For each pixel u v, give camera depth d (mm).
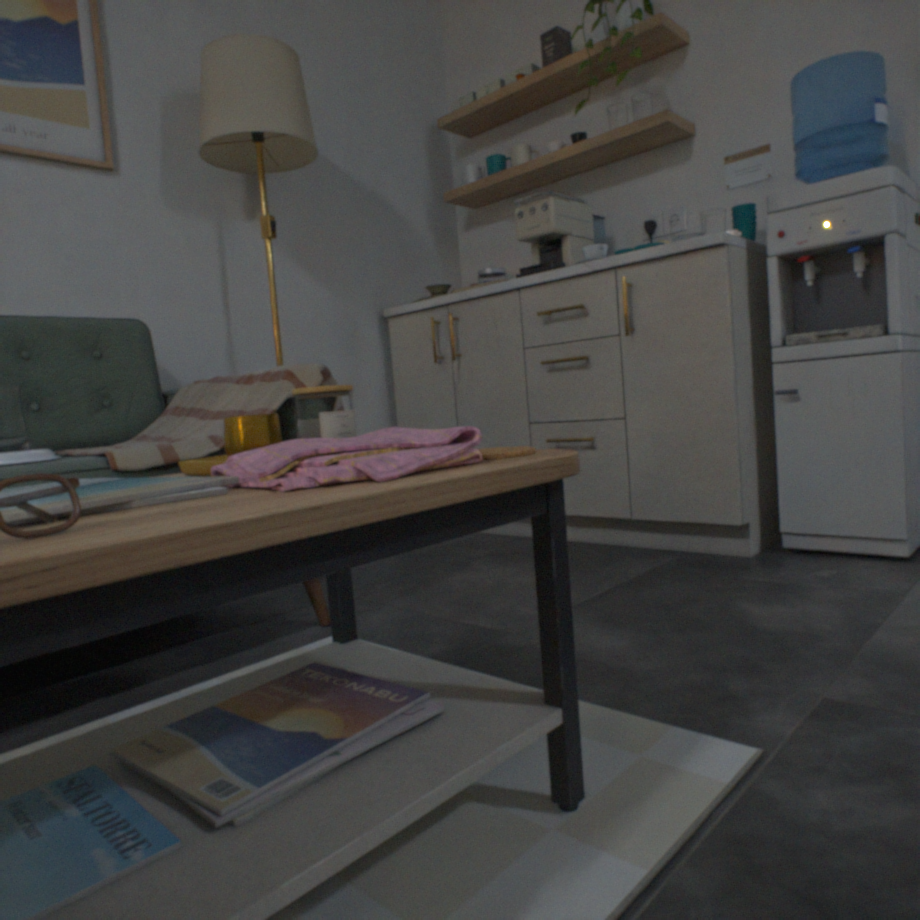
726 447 1865
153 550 420
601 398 2114
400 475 625
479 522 686
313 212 2531
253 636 1579
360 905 676
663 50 2320
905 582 1572
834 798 792
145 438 1734
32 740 1118
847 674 1119
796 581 1655
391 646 1439
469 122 2802
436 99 2994
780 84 2114
